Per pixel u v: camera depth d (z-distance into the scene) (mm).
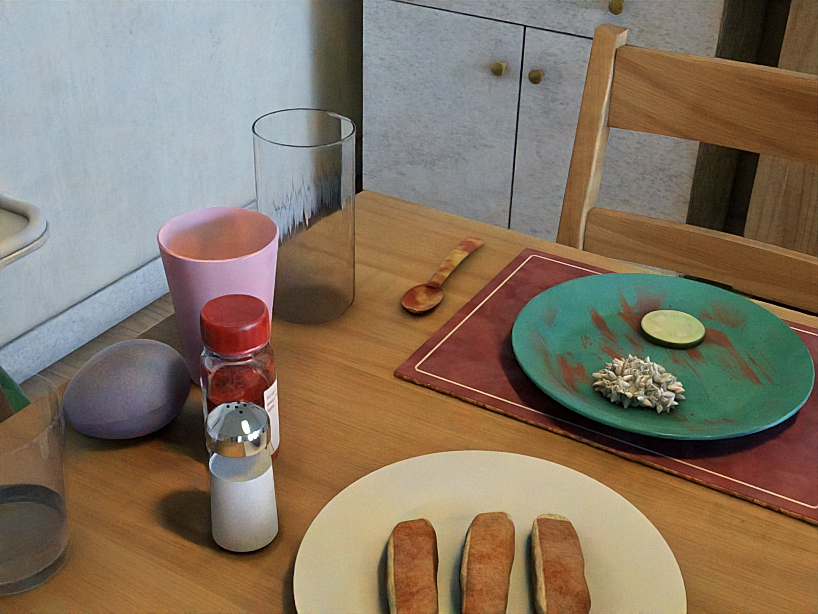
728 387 715
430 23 2273
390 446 672
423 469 628
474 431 687
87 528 603
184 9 2104
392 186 2515
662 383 689
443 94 2332
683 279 809
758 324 767
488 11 2191
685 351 751
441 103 2345
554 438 683
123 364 642
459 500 614
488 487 621
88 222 2045
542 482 623
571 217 1054
